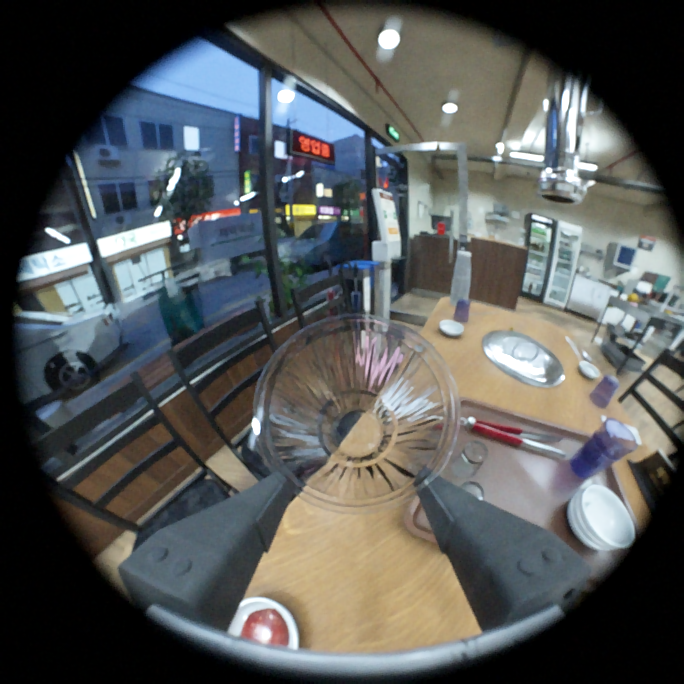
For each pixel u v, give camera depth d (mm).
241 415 1148
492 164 2421
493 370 506
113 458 413
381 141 1684
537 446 260
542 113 768
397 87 966
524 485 218
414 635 79
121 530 366
